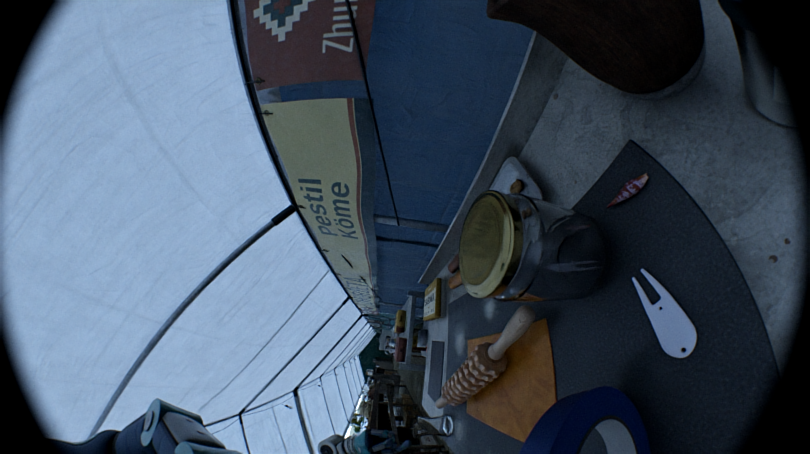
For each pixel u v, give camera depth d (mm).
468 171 647
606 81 62
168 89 148
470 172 649
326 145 527
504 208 96
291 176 632
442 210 863
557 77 158
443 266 724
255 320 912
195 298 462
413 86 417
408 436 2651
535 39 127
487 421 169
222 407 712
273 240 842
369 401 2967
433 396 467
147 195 211
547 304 163
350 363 9073
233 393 826
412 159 639
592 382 67
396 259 1364
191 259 437
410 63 370
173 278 366
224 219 532
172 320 349
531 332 173
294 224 931
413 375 3966
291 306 1207
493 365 185
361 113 434
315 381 3836
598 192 112
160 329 291
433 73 384
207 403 538
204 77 222
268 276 911
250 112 426
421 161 641
